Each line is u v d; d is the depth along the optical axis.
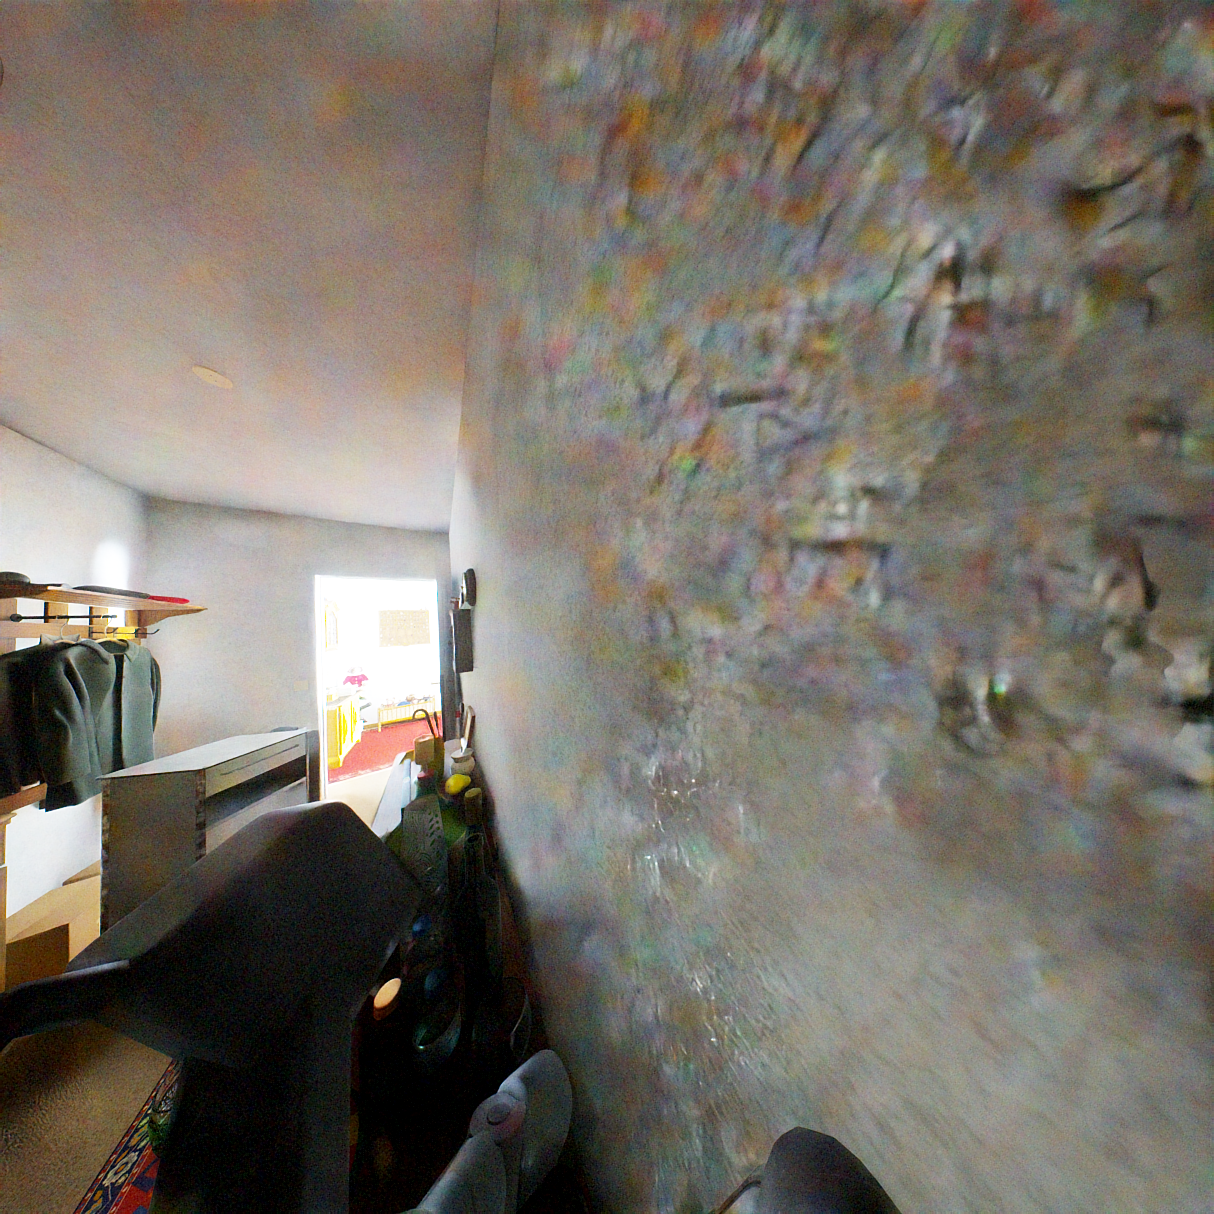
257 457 1.592
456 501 1.859
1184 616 0.056
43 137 0.582
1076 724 0.066
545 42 0.323
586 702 0.292
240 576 2.114
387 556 2.649
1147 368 0.058
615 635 0.240
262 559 2.186
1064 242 0.065
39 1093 0.800
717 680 0.153
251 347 1.016
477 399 0.882
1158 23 0.056
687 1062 0.181
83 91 0.539
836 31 0.099
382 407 1.315
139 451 1.482
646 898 0.214
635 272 0.200
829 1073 0.112
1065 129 0.065
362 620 4.221
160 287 0.833
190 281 0.825
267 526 2.217
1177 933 0.057
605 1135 0.287
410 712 4.179
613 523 0.236
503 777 0.725
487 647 0.887
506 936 0.549
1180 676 0.056
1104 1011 0.064
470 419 1.053
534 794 0.476
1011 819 0.074
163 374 1.089
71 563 1.487
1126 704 0.061
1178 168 0.055
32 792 1.279
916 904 0.090
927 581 0.086
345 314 0.935
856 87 0.096
